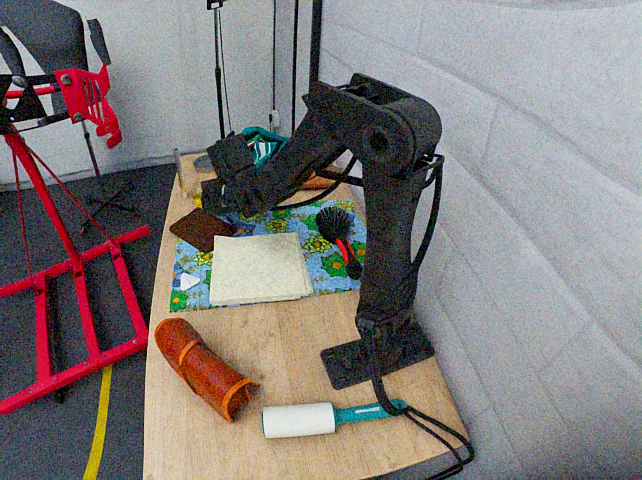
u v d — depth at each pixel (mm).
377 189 345
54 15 1333
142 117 2424
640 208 191
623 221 203
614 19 194
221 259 686
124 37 1945
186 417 442
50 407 1145
